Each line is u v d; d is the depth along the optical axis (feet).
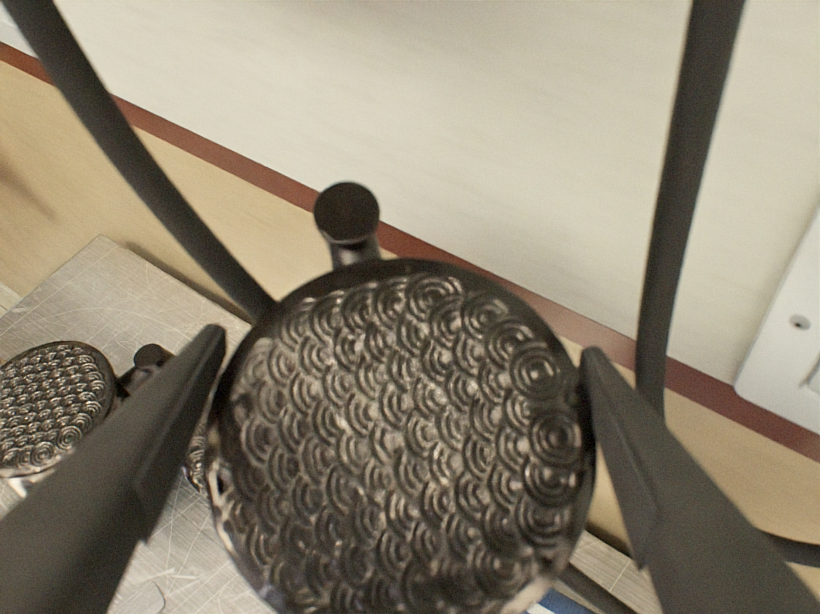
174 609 1.389
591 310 0.902
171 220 0.531
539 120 0.716
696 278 0.743
